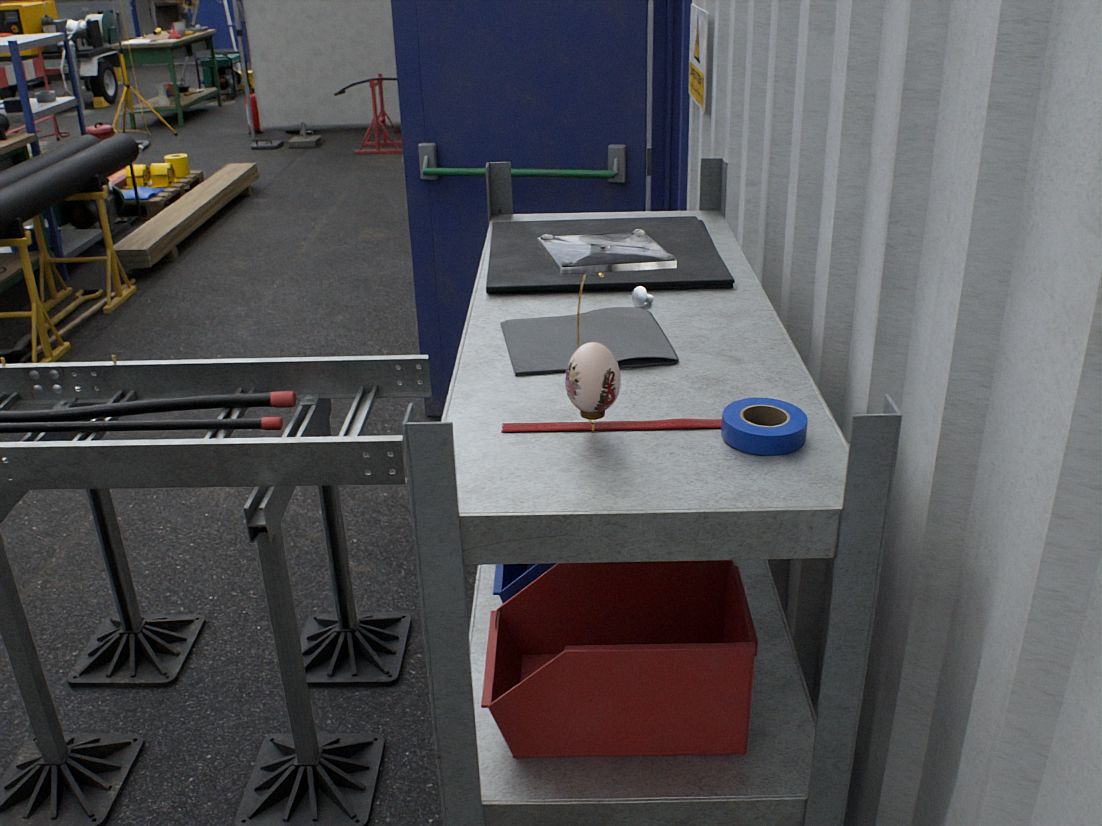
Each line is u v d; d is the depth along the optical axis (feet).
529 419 3.017
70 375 8.088
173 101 36.323
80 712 8.646
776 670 3.463
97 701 8.772
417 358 7.952
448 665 2.718
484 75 11.734
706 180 5.102
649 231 4.683
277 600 7.054
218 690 8.891
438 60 11.748
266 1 31.280
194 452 6.725
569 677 2.984
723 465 2.737
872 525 2.529
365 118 32.819
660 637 3.518
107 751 8.087
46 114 19.017
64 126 36.749
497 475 2.714
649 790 2.991
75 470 6.786
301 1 31.275
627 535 2.557
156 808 7.668
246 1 31.268
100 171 17.725
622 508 2.548
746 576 3.968
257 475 6.799
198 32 37.668
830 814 2.957
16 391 8.149
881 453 2.442
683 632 3.509
